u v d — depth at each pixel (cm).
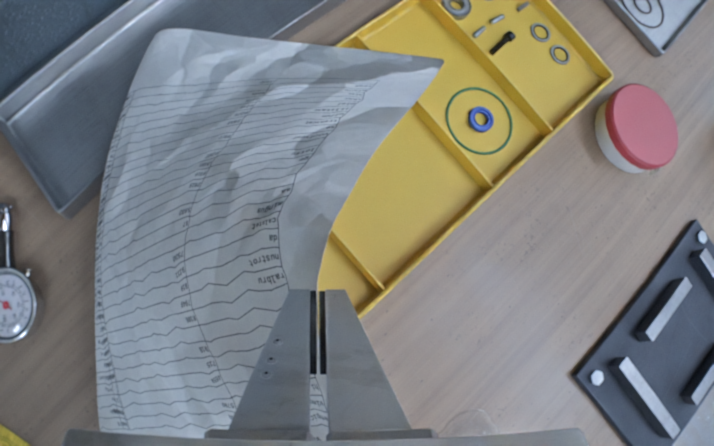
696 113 56.7
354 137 24.8
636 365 49.6
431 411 45.4
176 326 26.5
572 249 50.3
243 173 25.2
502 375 47.2
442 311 46.5
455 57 49.1
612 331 49.4
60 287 38.9
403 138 46.9
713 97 57.9
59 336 38.5
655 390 49.9
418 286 46.3
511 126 49.4
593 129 52.5
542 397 47.9
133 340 29.8
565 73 52.0
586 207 51.2
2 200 38.1
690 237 53.0
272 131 27.6
